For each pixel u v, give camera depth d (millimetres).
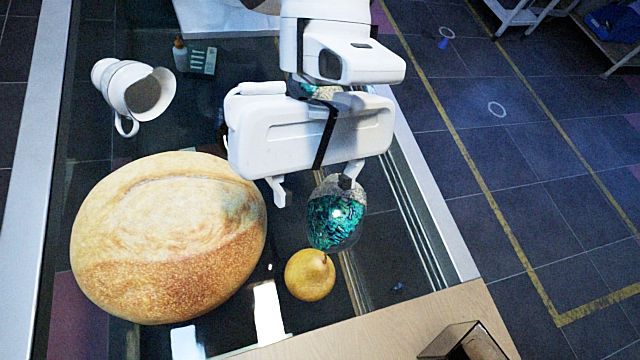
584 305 1728
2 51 1583
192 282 354
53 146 476
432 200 611
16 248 400
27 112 491
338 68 250
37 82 520
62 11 607
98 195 373
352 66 240
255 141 290
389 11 2723
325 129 319
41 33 569
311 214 514
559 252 1871
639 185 2407
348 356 437
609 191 2277
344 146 357
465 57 2672
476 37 2890
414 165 644
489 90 2520
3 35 1630
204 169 414
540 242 1872
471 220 1820
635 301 1836
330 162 355
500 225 1857
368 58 249
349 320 461
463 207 1852
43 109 500
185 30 640
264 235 435
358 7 272
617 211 2191
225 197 402
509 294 1642
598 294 1791
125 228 350
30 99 502
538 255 1819
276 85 295
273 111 289
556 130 2485
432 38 2686
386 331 467
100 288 337
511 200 1981
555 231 1947
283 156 315
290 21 275
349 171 404
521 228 1888
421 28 2720
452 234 583
